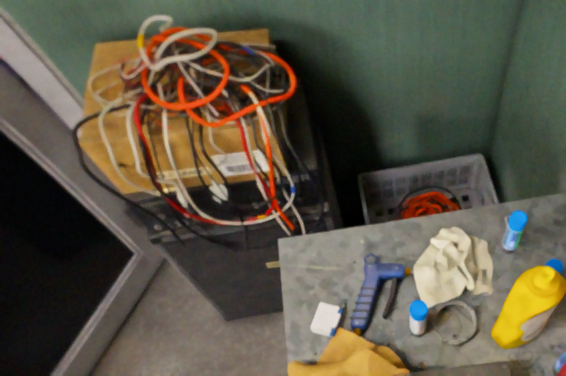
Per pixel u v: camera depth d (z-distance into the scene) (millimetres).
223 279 1439
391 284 816
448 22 1200
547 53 1090
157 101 904
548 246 857
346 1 1109
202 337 1693
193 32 909
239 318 1705
